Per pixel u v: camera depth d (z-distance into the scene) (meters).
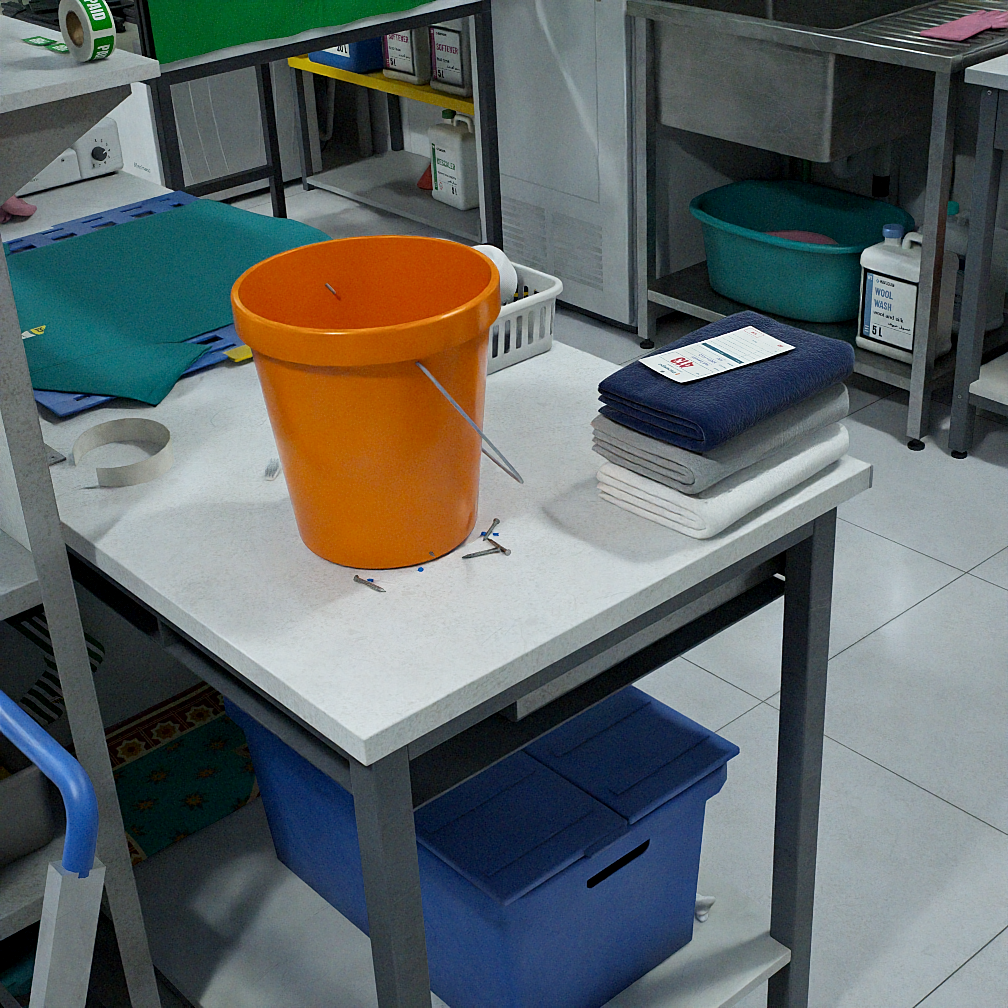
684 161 4.216
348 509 1.575
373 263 1.683
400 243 1.671
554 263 4.427
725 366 1.662
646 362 1.679
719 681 2.926
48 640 2.796
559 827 1.822
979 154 3.306
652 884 1.960
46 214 2.679
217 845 2.309
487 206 4.350
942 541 3.321
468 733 1.642
